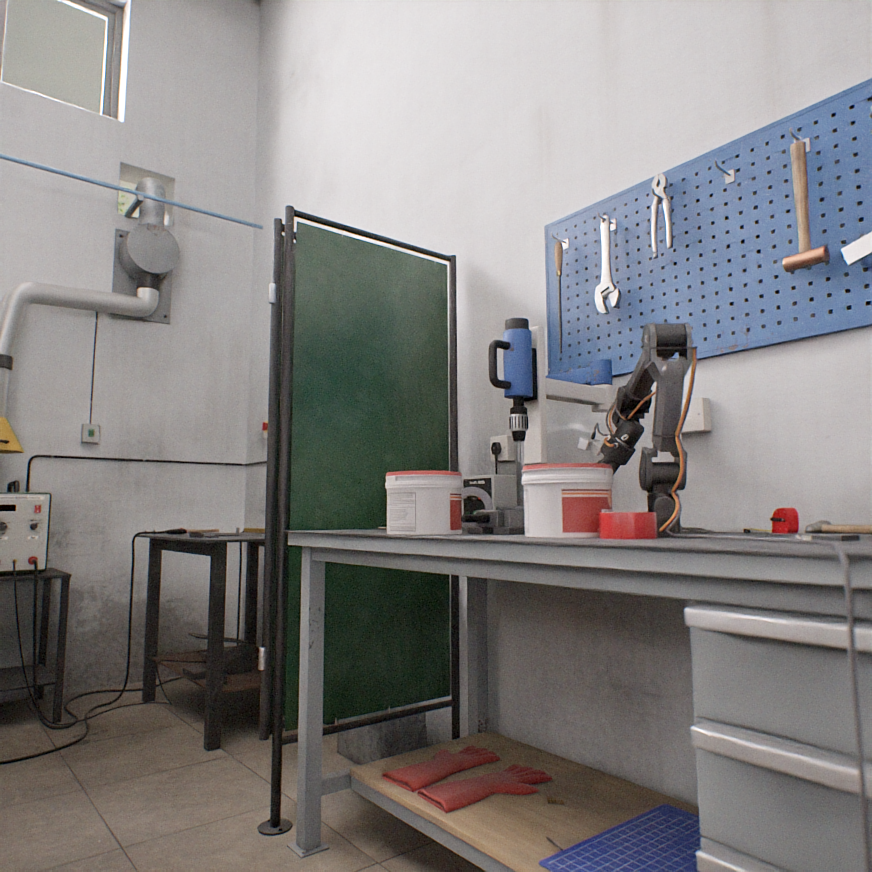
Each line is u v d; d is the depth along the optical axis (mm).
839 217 1519
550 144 2279
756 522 1637
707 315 1756
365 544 1607
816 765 799
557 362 2156
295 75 3970
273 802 1935
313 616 1873
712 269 1755
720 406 1731
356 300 2291
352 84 3410
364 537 1613
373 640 2202
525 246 2338
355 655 2155
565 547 1123
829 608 831
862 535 1356
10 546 2919
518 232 2371
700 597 966
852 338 1498
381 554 1613
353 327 2273
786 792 855
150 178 3799
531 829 1520
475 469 2460
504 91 2485
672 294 1843
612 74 2089
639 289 1953
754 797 886
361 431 2252
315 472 2131
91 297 3499
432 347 2478
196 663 3132
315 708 1850
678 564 958
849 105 1519
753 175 1685
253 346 4173
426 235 2808
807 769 807
